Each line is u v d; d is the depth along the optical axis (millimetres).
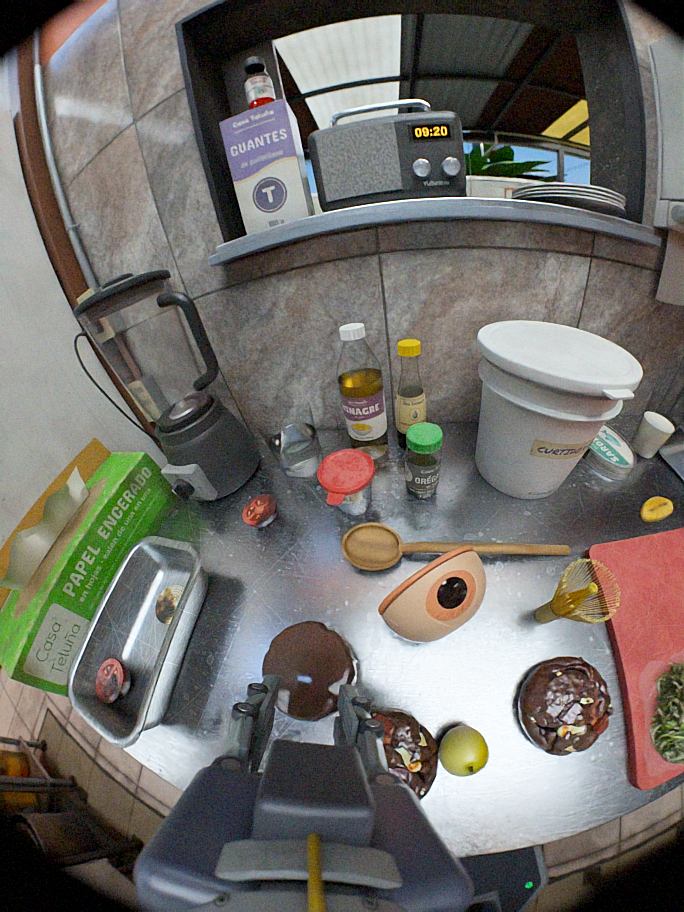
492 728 137
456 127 192
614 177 183
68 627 178
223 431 390
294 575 302
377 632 235
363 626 243
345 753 50
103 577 256
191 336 425
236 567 319
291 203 287
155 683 151
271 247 307
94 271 320
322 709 152
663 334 281
